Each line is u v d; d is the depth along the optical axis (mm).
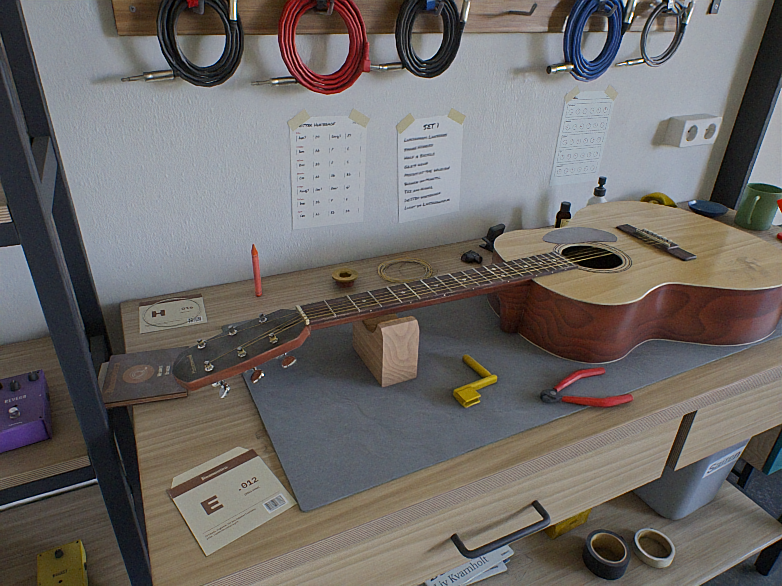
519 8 1050
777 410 982
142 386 767
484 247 1222
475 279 831
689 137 1395
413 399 772
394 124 1069
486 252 1208
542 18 1081
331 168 1053
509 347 890
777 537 1427
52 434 753
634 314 831
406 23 937
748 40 1379
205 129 925
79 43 799
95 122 852
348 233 1135
